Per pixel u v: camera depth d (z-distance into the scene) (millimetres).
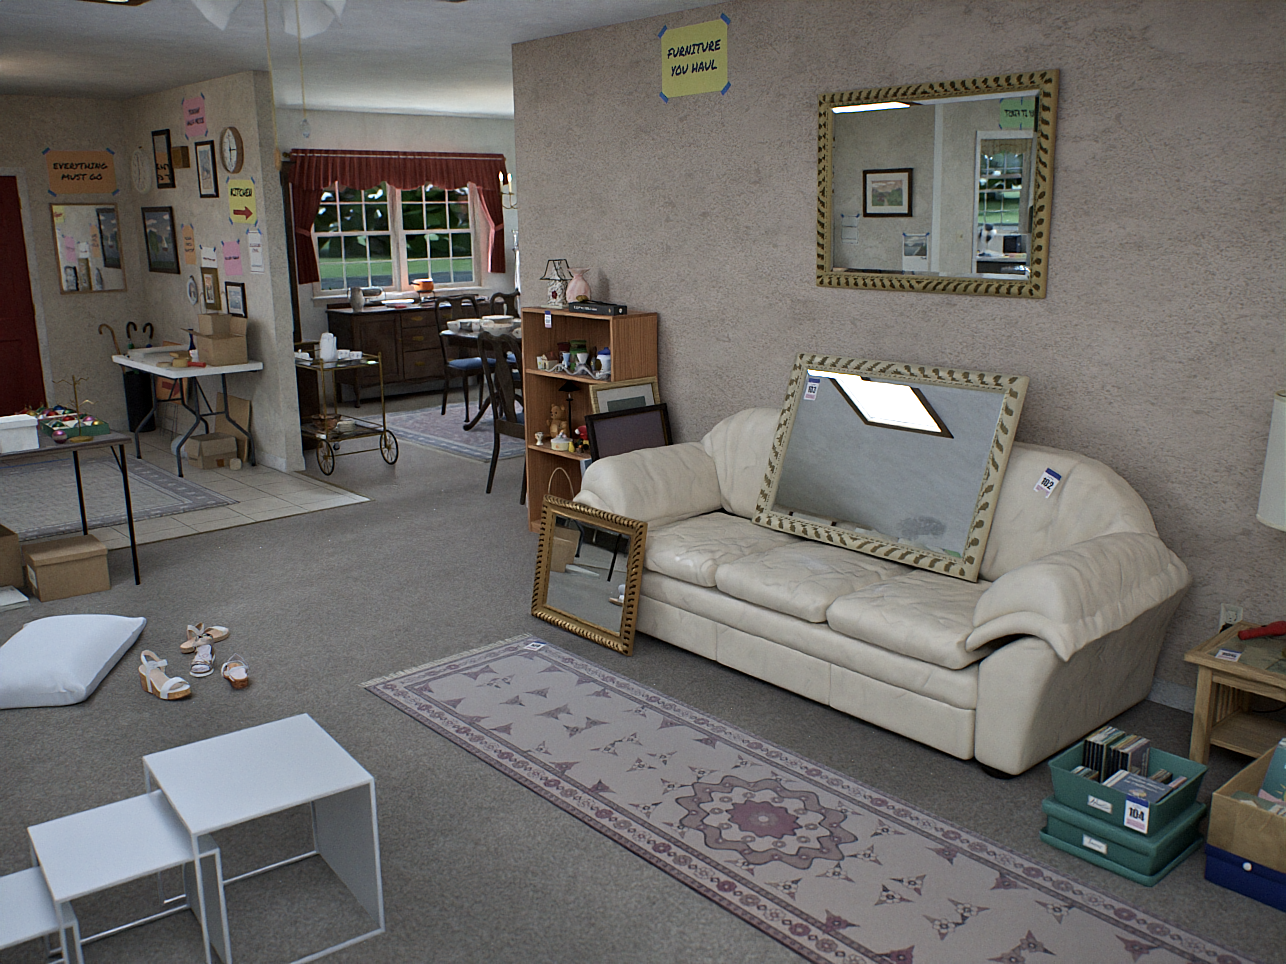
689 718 3966
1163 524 3951
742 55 5025
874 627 3707
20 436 5040
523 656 4535
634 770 3604
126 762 3717
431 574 5598
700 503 4920
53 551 5342
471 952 2743
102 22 5377
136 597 5317
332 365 8391
